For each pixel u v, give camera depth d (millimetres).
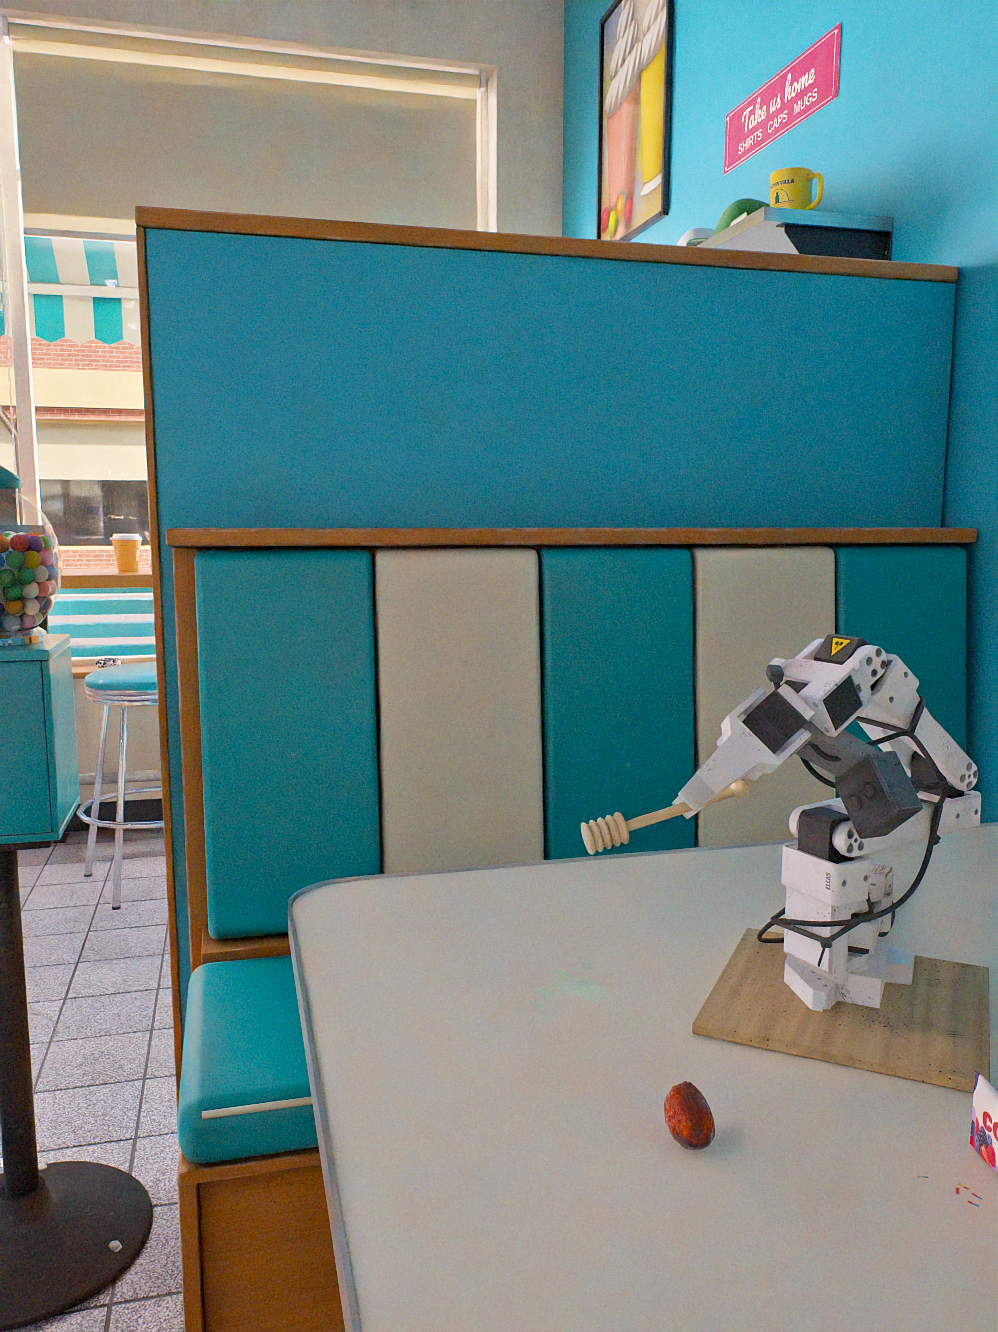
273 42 3498
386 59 3626
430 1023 717
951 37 1771
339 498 1556
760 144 2397
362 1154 569
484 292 1568
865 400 1755
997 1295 466
